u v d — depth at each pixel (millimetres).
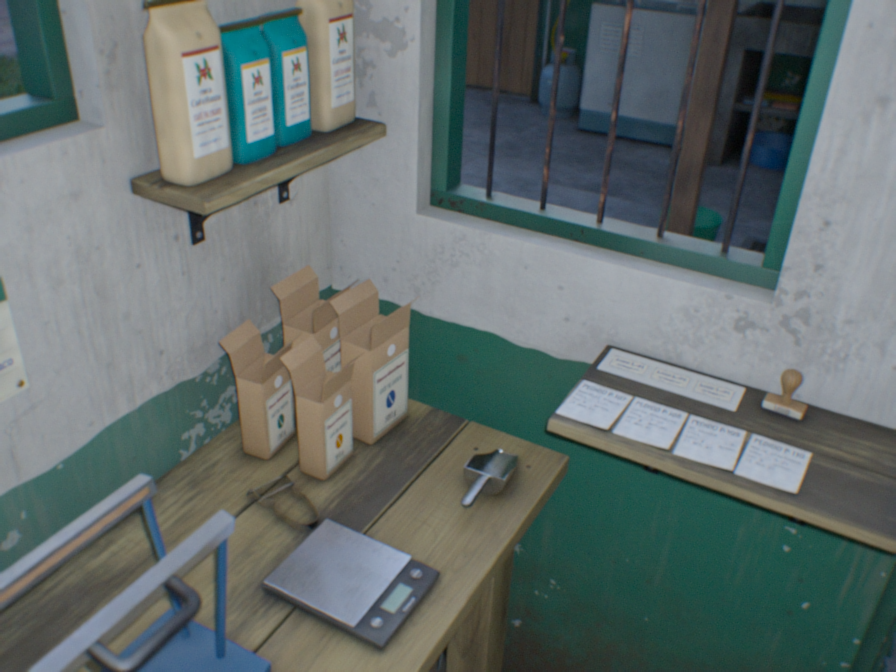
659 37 5497
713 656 1688
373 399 1486
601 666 1860
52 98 1134
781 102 5319
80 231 1168
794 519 1457
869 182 1175
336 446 1444
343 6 1375
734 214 1363
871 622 1591
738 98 5414
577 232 1488
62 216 1135
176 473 1446
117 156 1188
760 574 1547
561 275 1484
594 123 5965
